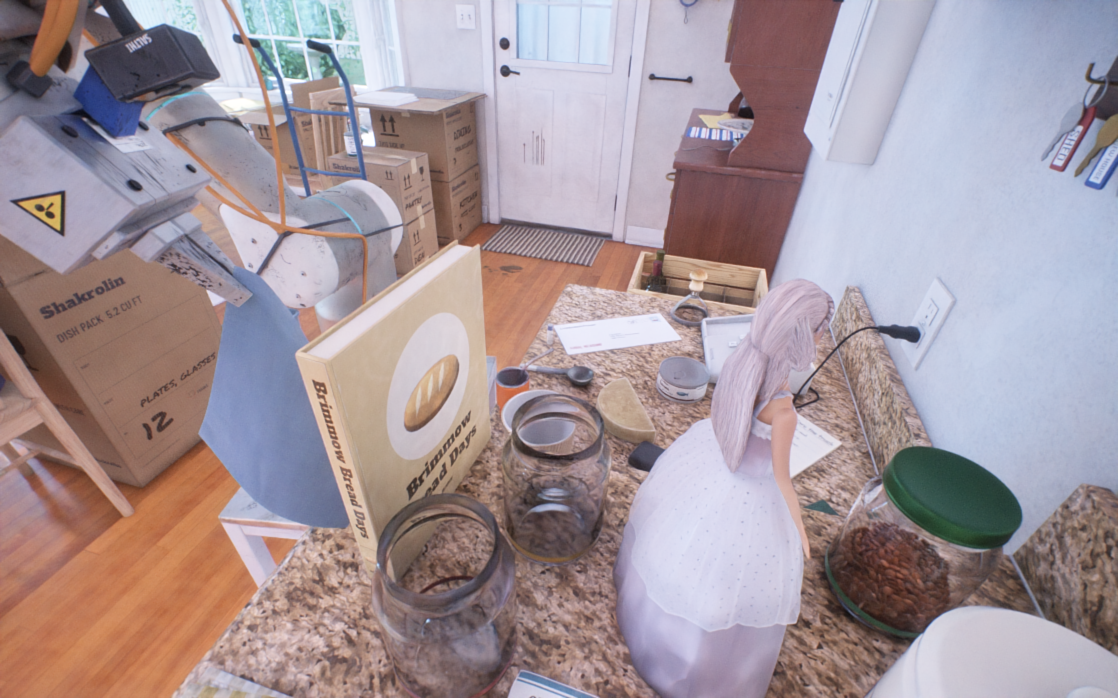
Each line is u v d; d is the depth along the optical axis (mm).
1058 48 554
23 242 234
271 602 390
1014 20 649
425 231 2855
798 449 760
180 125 568
